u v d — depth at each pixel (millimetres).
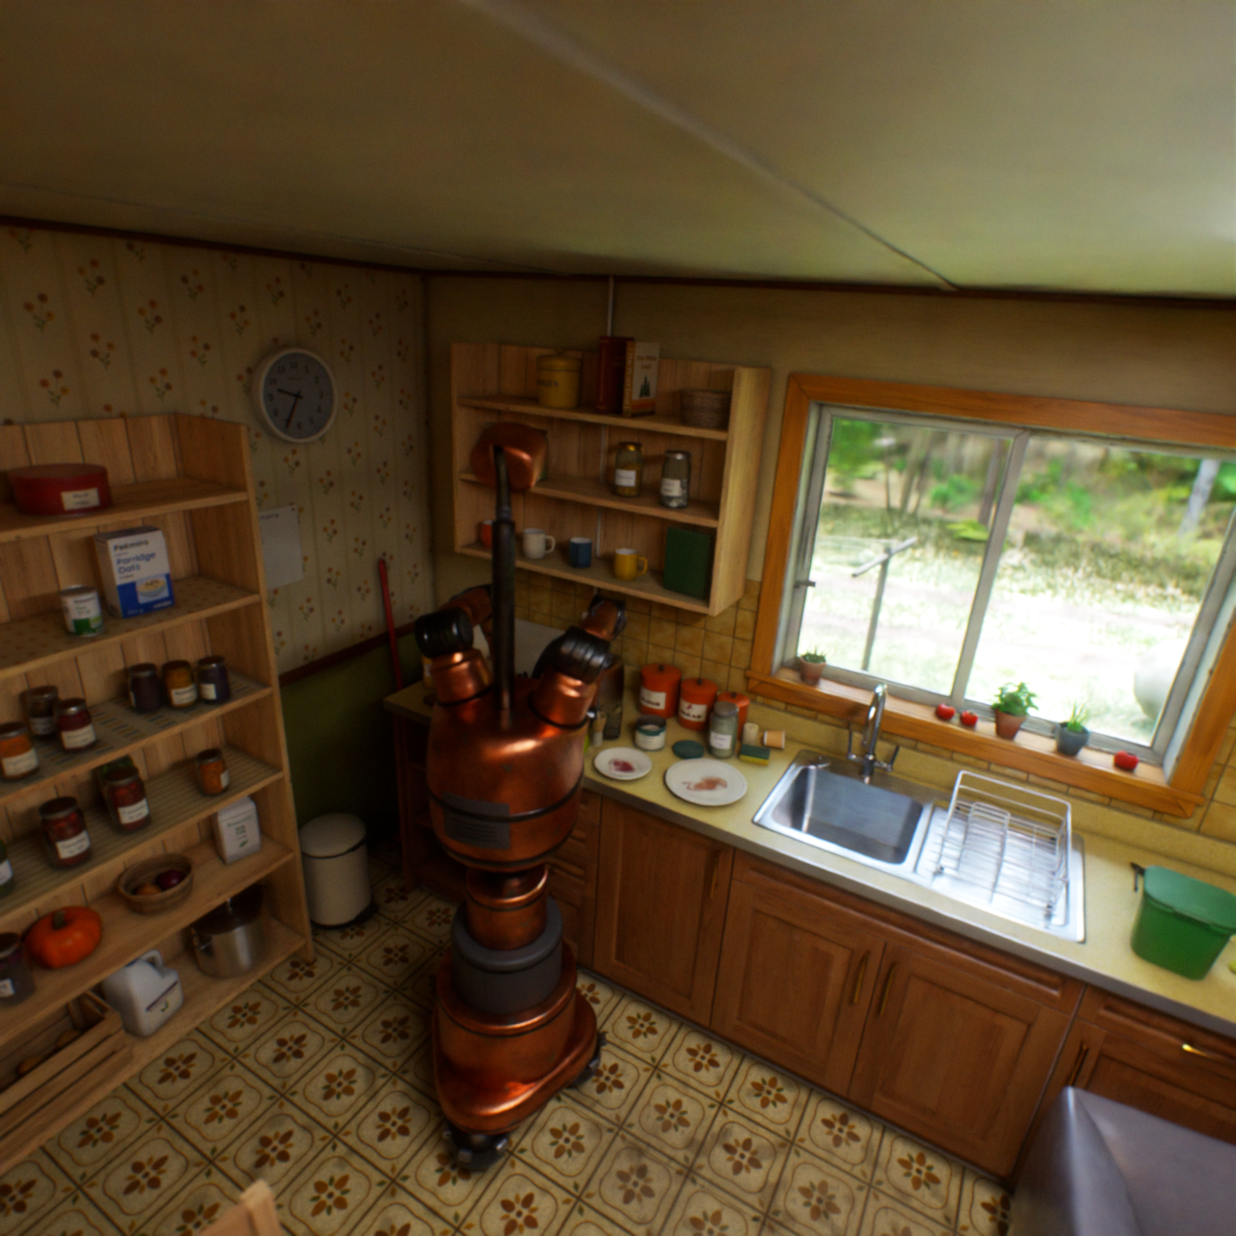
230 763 2371
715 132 609
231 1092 2199
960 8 355
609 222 1183
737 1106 2274
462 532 2757
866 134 583
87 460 1919
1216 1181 1465
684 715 2592
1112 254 1126
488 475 1562
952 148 605
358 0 392
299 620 2651
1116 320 1818
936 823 2187
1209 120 486
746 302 2239
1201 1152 1501
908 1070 2073
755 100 519
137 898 2117
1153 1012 1701
